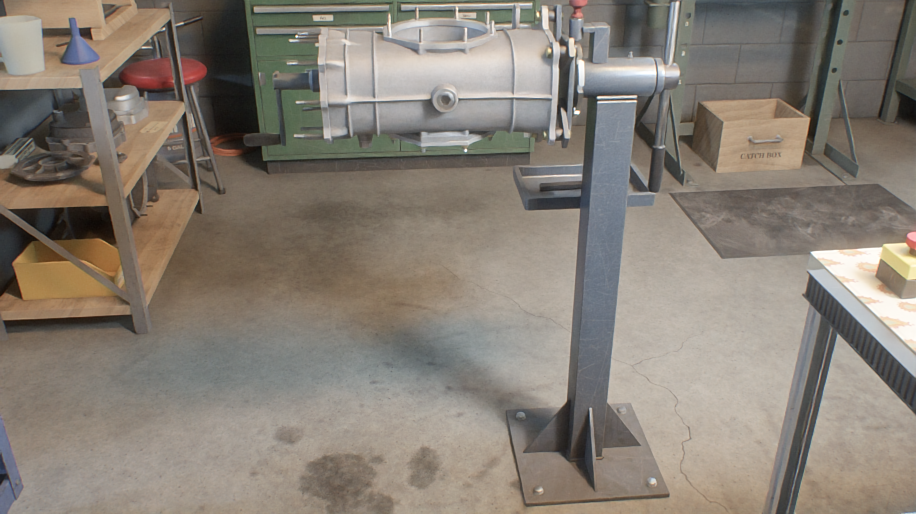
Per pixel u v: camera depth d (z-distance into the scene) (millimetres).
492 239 3105
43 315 2467
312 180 3610
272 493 1926
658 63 1601
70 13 2491
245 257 2970
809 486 1953
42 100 2964
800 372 1373
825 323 1303
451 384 2303
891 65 4289
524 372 2354
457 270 2889
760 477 1979
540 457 2021
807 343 1347
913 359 1041
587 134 1691
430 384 2302
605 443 2045
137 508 1883
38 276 2476
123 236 2374
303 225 3207
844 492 1936
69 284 2497
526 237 3121
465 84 1496
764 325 2579
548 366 2380
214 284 2796
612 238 1742
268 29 3323
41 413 2184
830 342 1322
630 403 2211
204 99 4023
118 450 2056
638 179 1955
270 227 3190
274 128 3537
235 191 3500
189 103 3506
